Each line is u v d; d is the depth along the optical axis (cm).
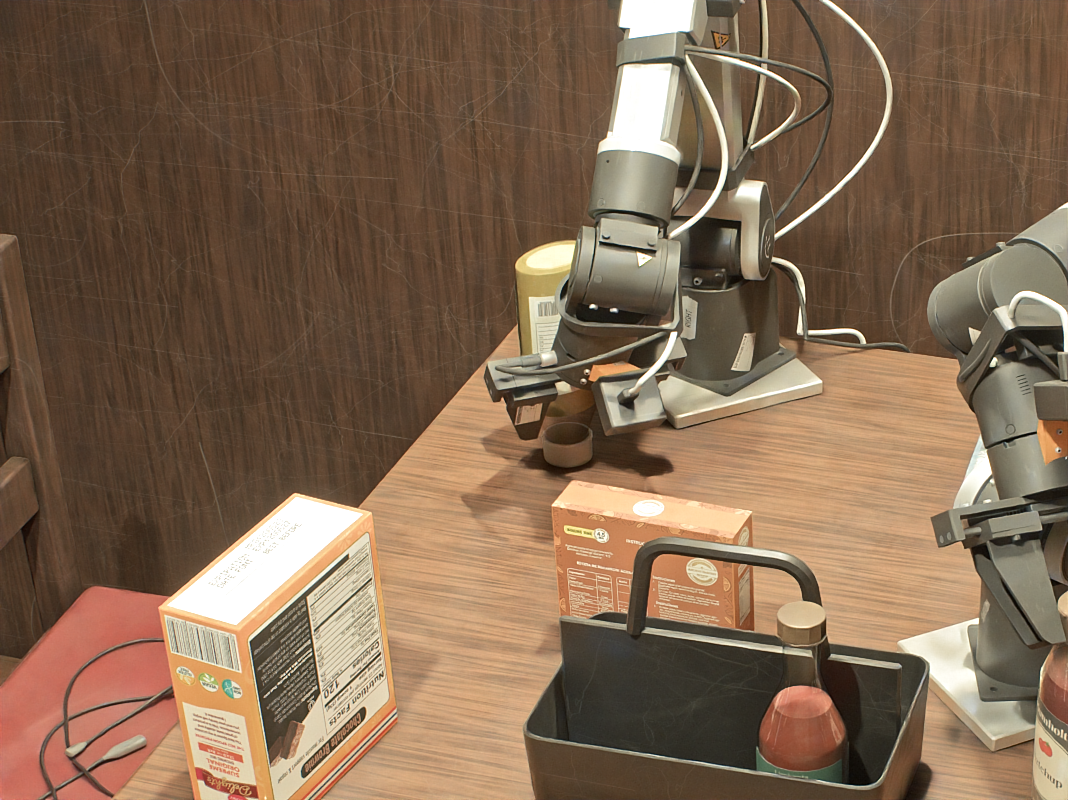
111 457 287.5
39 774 215.5
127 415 283.3
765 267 210.2
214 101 256.6
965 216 240.1
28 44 259.1
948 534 155.4
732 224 207.8
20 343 223.8
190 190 263.7
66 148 265.2
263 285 267.8
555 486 203.7
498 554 195.4
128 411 283.0
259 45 251.4
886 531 198.0
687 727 168.2
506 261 257.5
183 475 285.9
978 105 233.4
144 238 268.9
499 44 243.8
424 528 198.6
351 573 167.0
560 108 245.9
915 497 202.1
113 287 273.8
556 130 247.4
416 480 204.6
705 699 166.5
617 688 167.8
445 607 189.4
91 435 286.6
